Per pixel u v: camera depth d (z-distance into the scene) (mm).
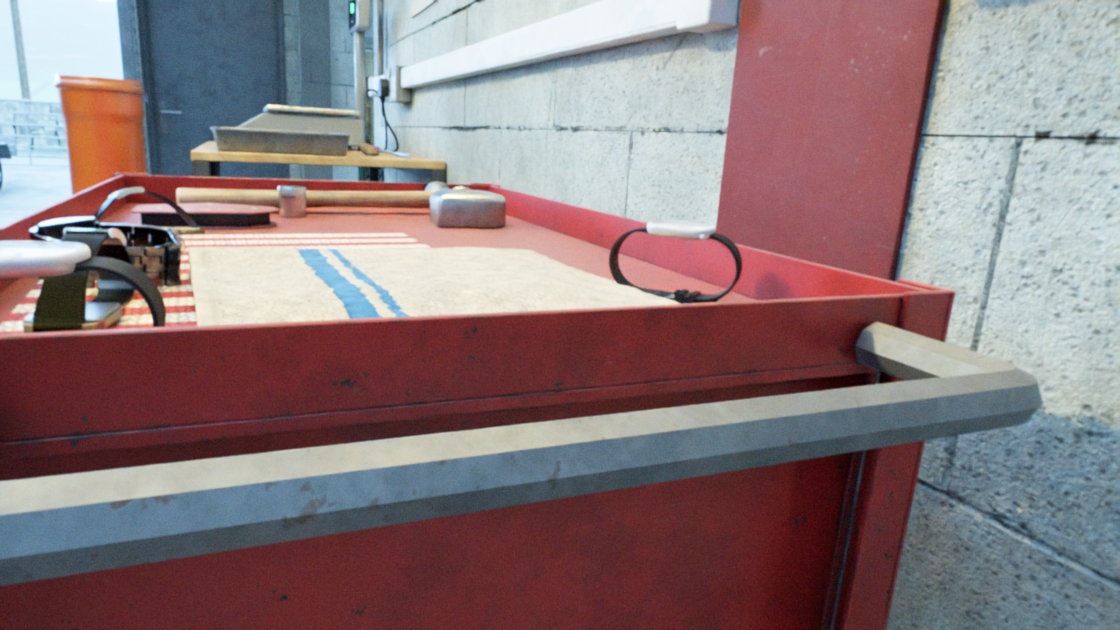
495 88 1225
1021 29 401
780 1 566
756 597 392
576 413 316
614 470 188
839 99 515
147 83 4833
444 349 252
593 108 888
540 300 345
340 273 373
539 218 800
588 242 690
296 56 5065
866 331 322
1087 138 376
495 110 1231
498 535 316
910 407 231
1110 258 366
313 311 299
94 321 296
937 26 443
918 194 467
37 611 250
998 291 421
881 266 488
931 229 459
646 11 708
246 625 281
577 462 184
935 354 290
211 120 5110
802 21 545
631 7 734
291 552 281
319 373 237
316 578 288
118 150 1996
